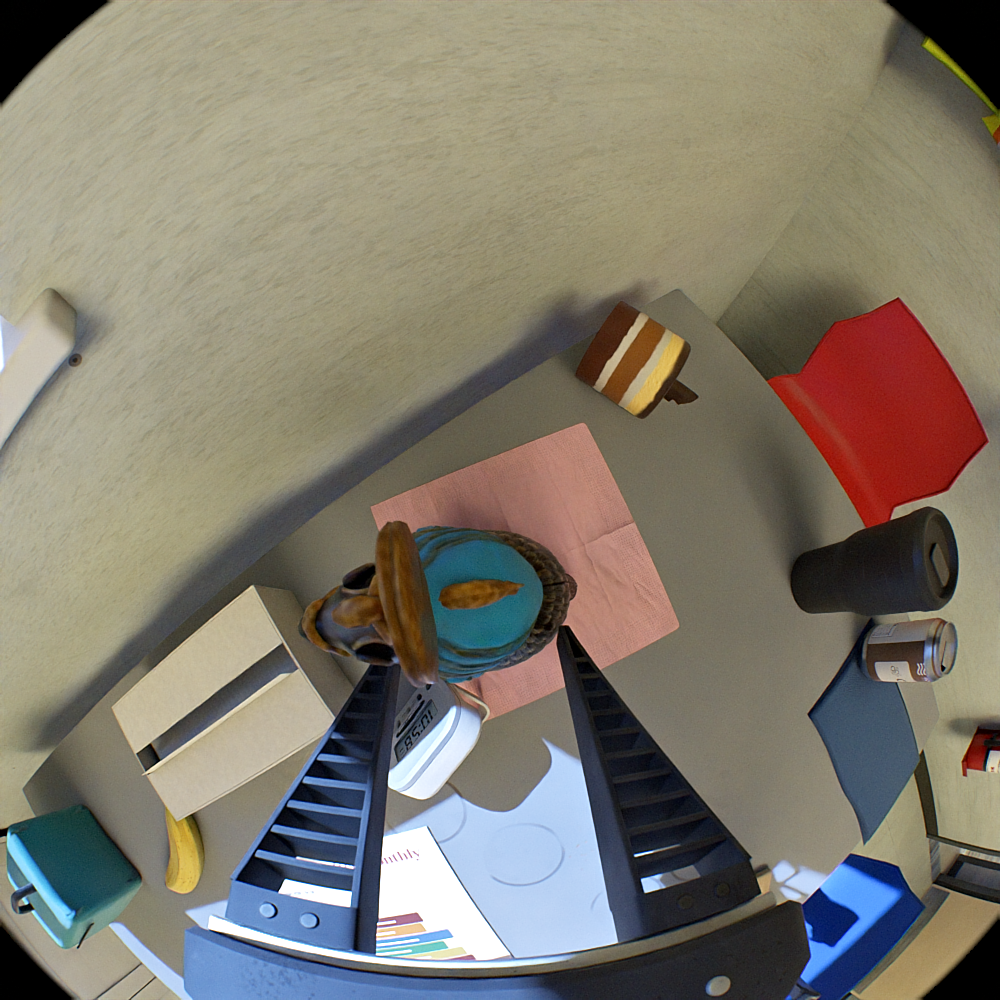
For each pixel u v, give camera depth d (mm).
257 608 269
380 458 493
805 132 299
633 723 123
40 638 226
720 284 723
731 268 672
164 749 252
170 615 416
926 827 808
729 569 358
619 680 333
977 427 382
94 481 196
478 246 283
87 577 247
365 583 111
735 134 274
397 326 311
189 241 136
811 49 128
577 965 55
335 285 233
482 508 363
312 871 71
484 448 377
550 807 305
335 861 88
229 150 109
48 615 223
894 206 353
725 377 408
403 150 169
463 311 349
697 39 136
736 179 366
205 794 229
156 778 227
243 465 320
